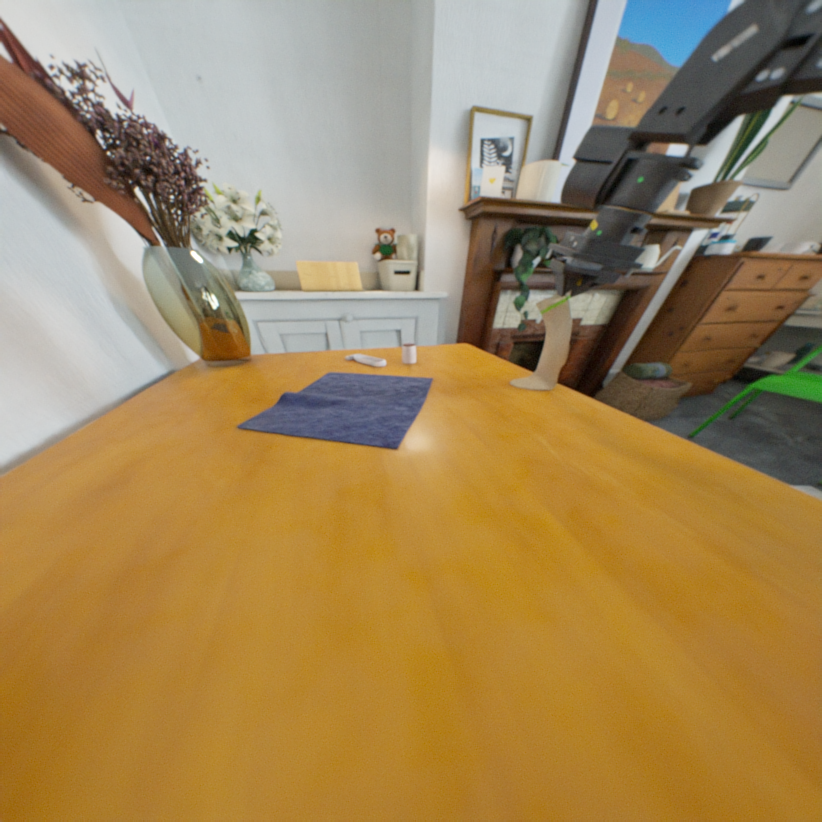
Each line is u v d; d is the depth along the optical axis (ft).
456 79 2.662
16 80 1.061
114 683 0.443
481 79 2.703
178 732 0.395
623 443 1.119
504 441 1.128
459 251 3.719
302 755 0.377
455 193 3.273
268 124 3.010
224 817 0.333
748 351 5.906
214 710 0.416
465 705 0.422
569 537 0.703
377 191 3.622
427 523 0.741
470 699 0.428
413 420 1.278
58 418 1.238
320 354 2.469
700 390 6.532
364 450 1.062
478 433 1.187
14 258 1.186
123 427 1.218
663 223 3.689
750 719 0.410
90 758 0.373
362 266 4.173
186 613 0.537
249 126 2.986
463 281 4.008
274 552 0.659
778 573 0.618
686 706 0.423
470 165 3.043
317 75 2.869
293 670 0.459
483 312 4.180
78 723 0.403
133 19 2.419
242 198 2.735
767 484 0.894
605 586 0.589
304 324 3.809
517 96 2.846
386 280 3.832
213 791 0.350
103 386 1.498
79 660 0.470
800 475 3.919
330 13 2.641
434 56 2.533
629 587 0.588
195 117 2.857
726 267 4.433
